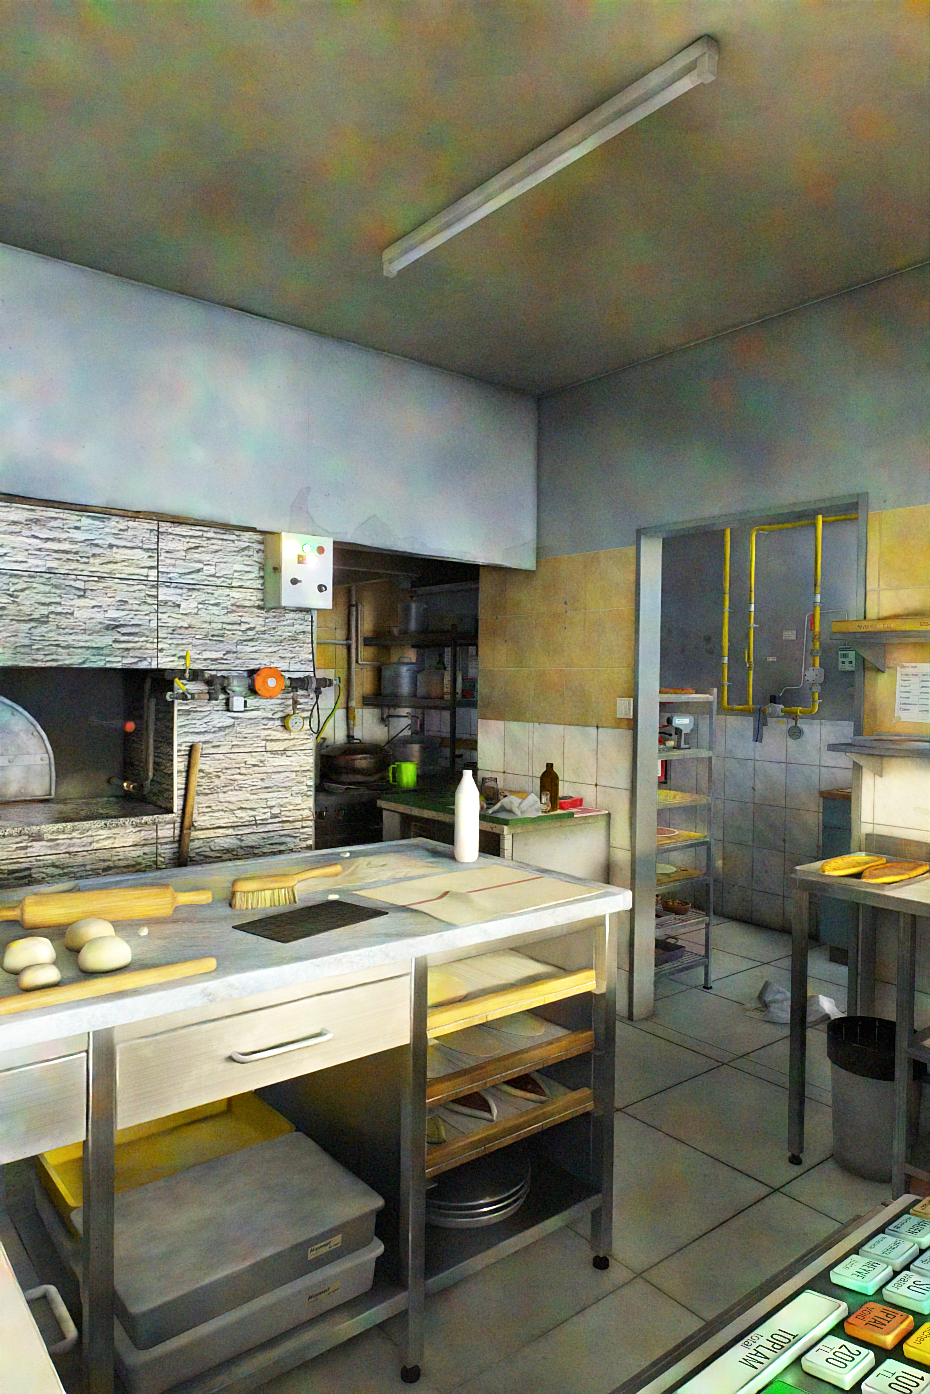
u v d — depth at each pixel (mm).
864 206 2533
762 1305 531
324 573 3276
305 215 2621
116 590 2958
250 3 1797
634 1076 3289
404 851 2679
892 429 2942
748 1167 2682
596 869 3869
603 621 3947
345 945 1734
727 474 3442
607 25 1845
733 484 3421
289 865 2461
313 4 1797
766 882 5317
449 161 2338
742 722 5441
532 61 1955
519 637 4382
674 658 5844
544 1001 2093
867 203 2517
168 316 3153
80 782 3426
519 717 4385
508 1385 1844
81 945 1652
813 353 3160
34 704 3317
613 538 3901
